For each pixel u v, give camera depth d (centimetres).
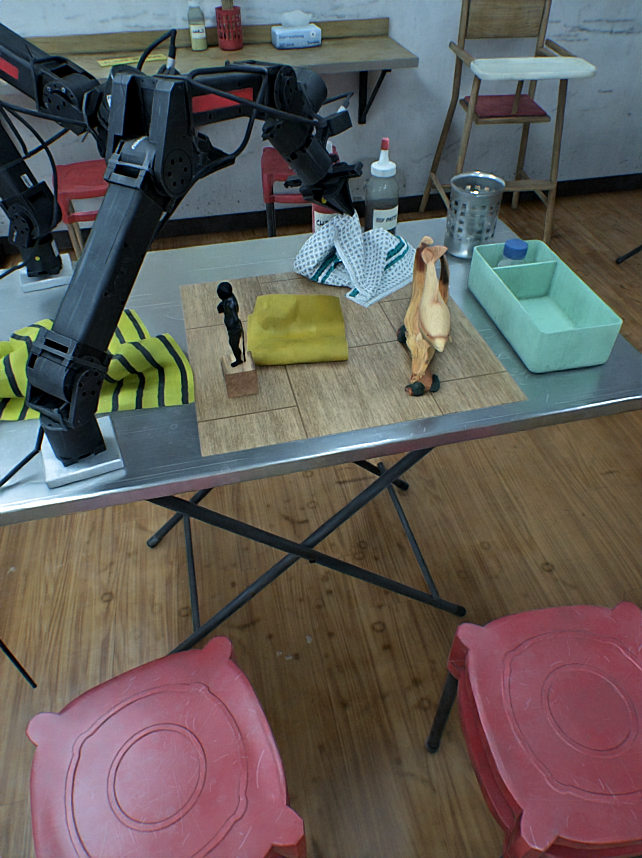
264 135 89.0
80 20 222.1
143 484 73.6
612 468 174.7
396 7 240.2
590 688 82.4
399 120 270.2
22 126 241.2
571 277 95.3
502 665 84.9
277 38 224.6
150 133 66.1
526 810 71.8
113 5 221.1
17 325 98.9
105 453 75.2
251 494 169.0
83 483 73.7
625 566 150.7
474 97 227.6
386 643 136.6
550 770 75.1
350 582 148.2
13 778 117.3
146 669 84.8
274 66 79.3
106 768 75.8
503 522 161.0
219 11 218.7
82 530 160.6
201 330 97.1
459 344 93.6
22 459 76.8
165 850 69.5
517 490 169.0
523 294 101.8
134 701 81.7
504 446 181.6
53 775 75.3
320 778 116.7
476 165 292.1
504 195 305.4
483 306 100.5
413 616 141.4
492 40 255.8
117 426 81.1
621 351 92.1
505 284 99.7
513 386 86.1
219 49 229.4
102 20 223.4
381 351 92.5
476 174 111.0
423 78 260.3
